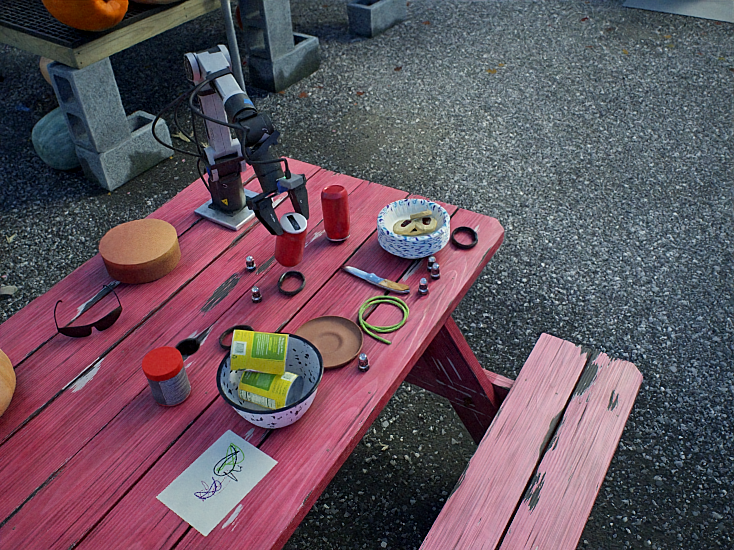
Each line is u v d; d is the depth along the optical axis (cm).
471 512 152.9
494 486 157.6
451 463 206.6
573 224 291.8
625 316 249.7
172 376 131.7
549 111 367.7
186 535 115.7
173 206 189.7
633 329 244.1
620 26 450.2
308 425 131.8
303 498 120.0
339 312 154.9
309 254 171.1
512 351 239.3
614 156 331.2
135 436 131.6
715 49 417.6
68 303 161.3
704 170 318.4
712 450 205.3
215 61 153.4
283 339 129.4
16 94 413.8
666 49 420.3
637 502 193.9
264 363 127.8
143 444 130.1
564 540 146.9
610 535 186.8
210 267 168.9
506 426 170.0
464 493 156.6
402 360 143.2
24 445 131.0
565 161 329.5
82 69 292.5
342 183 194.3
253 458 126.6
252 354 127.2
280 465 125.3
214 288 163.0
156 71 429.8
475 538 148.2
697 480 198.1
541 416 171.7
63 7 276.1
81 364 146.4
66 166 333.8
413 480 202.5
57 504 121.0
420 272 164.0
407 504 197.0
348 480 203.8
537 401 175.3
